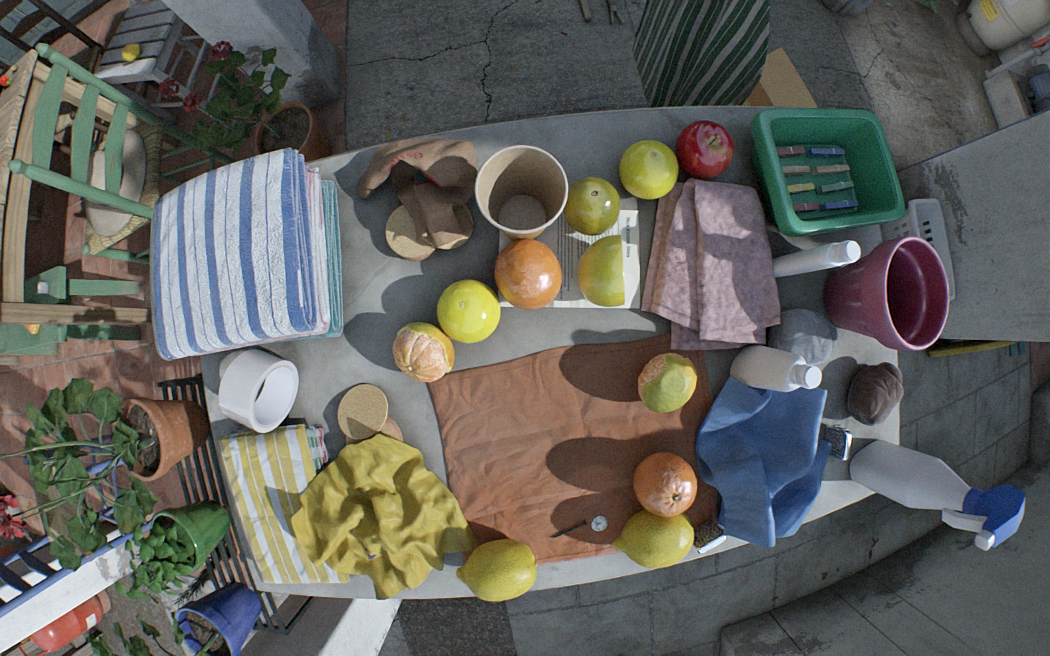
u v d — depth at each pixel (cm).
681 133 40.5
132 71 81.4
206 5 66.2
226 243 32.1
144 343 122.8
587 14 125.6
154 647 116.0
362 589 42.5
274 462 39.5
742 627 115.8
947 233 104.7
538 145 44.8
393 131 126.2
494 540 40.8
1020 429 122.9
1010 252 78.2
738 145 45.0
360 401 42.3
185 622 47.0
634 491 39.7
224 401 34.3
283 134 106.6
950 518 25.4
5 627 43.2
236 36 80.8
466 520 43.0
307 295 34.3
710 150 38.4
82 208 125.0
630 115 45.1
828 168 43.2
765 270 41.7
